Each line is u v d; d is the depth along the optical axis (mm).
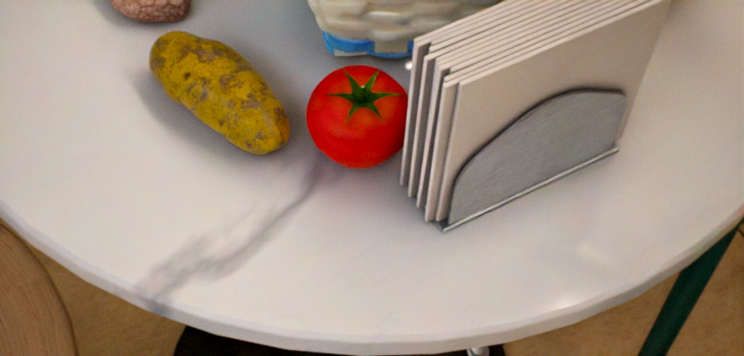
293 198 655
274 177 662
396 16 658
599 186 669
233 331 617
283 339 613
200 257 630
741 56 729
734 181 675
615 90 635
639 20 589
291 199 654
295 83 701
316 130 642
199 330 1388
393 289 625
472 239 645
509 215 655
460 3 649
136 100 688
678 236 652
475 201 641
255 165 666
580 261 640
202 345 1374
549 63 576
